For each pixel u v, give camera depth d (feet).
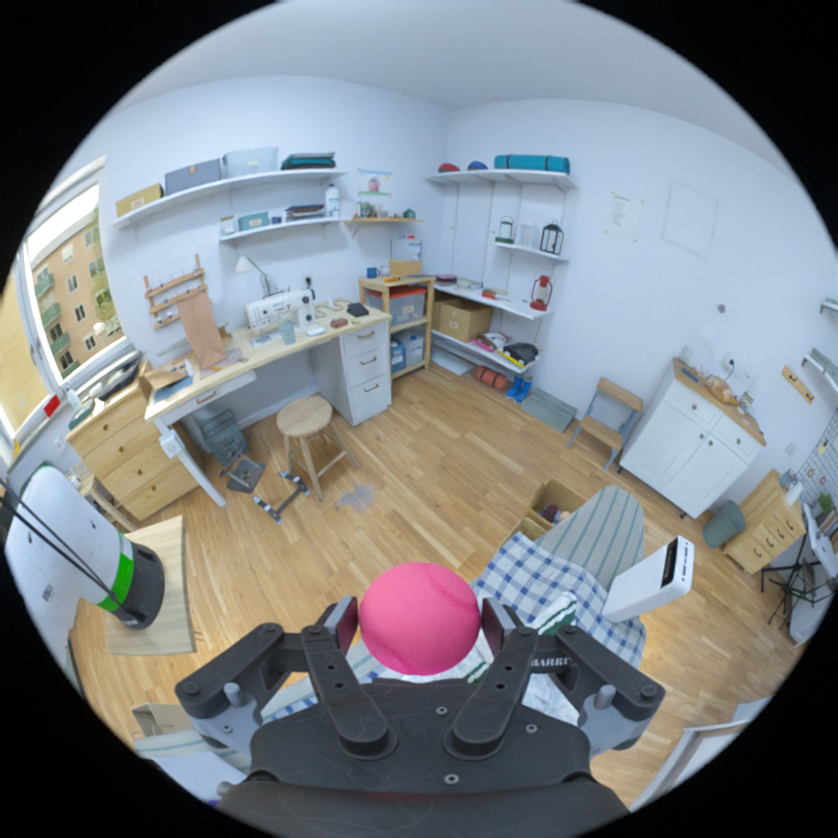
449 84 2.513
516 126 3.379
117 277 1.846
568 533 1.163
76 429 1.496
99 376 2.194
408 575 0.381
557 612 0.778
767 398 2.171
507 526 4.129
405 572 0.392
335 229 4.704
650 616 2.523
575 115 2.345
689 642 1.829
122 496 2.535
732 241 1.686
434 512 4.319
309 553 3.563
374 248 5.674
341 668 0.171
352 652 0.733
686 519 3.853
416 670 0.282
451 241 6.716
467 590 0.382
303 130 2.661
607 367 5.245
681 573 0.507
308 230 4.308
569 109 2.304
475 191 5.276
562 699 0.463
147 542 0.803
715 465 2.928
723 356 2.896
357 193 4.445
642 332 4.235
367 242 5.444
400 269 5.956
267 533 3.702
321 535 3.830
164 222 2.071
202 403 2.956
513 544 1.127
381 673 0.675
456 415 6.307
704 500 3.225
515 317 6.555
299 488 4.250
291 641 0.230
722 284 2.331
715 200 1.493
